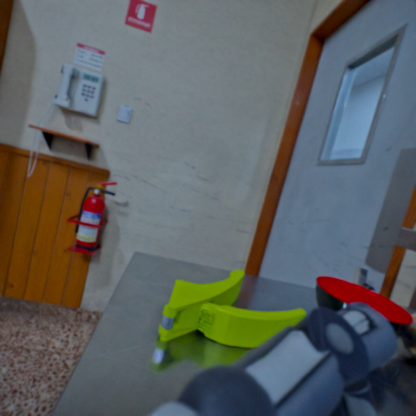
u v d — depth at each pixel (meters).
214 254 1.539
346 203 0.905
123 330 0.224
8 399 0.950
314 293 0.449
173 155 1.434
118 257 1.466
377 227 0.749
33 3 1.255
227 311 0.240
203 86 1.409
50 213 1.381
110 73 1.339
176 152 1.434
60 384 1.062
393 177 0.736
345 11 1.159
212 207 1.501
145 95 1.375
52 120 1.331
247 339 0.243
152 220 1.464
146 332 0.230
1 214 1.349
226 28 1.387
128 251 1.469
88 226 1.288
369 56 1.009
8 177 1.331
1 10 1.183
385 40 0.904
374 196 0.789
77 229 1.328
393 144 0.765
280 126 1.494
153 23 1.336
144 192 1.439
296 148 1.406
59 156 1.357
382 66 3.337
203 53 1.387
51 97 1.317
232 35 1.395
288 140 1.433
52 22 1.275
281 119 1.489
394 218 0.700
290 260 1.185
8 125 1.307
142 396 0.166
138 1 1.311
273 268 1.333
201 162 1.460
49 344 1.252
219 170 1.479
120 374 0.178
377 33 0.962
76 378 0.166
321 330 0.051
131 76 1.354
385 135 0.804
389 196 0.733
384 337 0.057
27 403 0.954
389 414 0.207
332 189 1.003
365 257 0.767
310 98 1.385
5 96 1.289
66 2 1.273
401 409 0.216
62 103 1.246
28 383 1.031
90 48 1.310
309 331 0.050
